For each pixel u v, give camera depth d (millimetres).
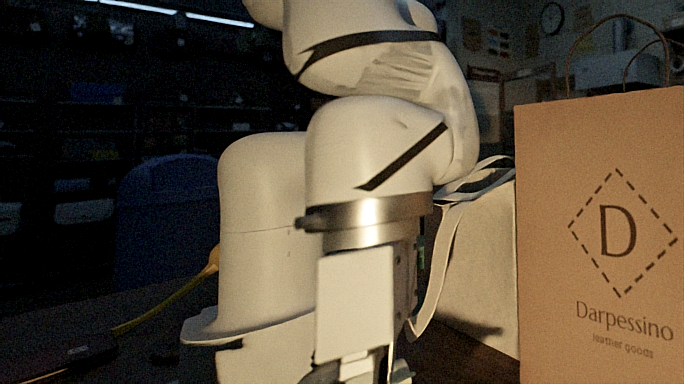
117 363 420
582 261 311
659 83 2358
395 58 289
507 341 401
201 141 3513
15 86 2747
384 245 238
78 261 2850
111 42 3052
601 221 303
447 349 416
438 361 394
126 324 491
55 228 2677
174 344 434
